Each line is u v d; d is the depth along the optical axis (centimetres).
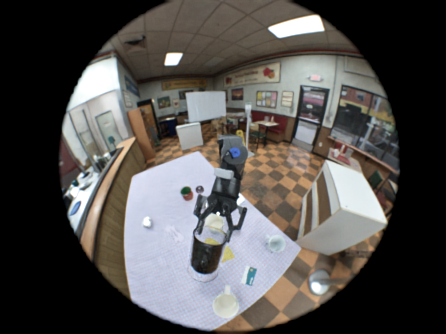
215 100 344.5
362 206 35.9
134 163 160.6
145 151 253.5
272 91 308.1
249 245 40.6
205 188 74.9
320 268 53.6
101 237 29.4
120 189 85.5
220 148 29.3
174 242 40.2
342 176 66.5
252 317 28.3
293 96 258.9
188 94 277.3
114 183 76.8
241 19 91.2
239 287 23.9
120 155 119.1
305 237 73.2
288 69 224.1
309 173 199.4
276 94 302.3
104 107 188.5
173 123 407.5
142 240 36.8
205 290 22.4
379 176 57.7
